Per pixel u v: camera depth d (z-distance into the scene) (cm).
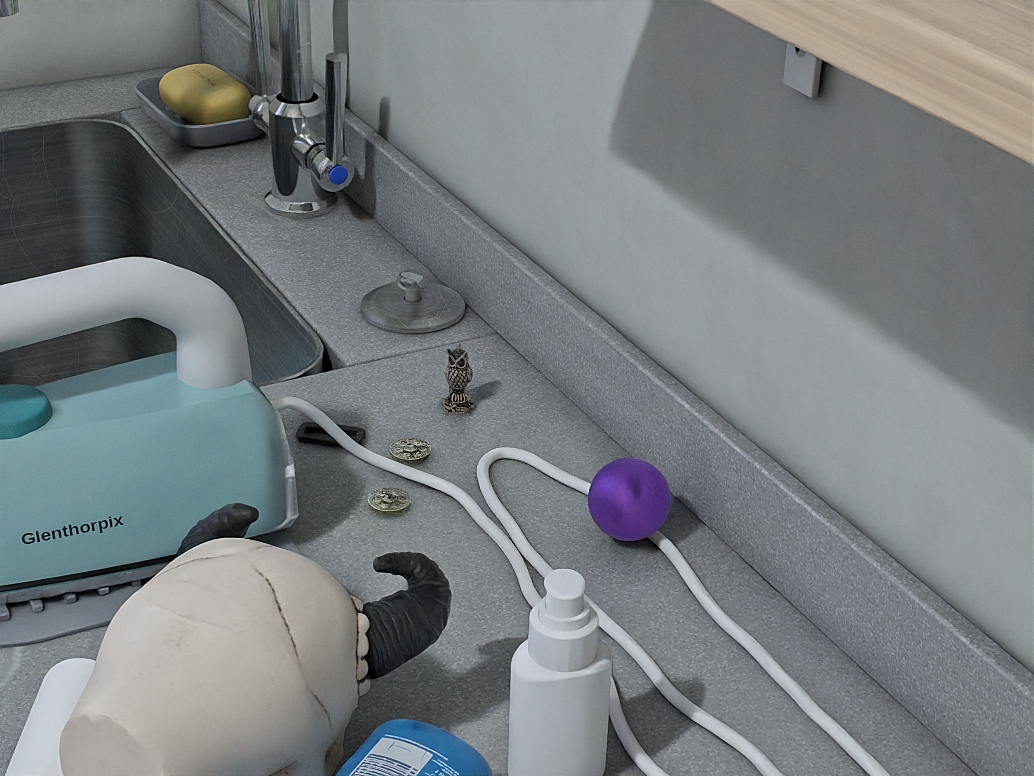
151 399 84.7
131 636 66.2
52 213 142.3
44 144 139.6
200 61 153.0
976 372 71.3
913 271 73.5
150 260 82.9
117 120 142.2
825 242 78.7
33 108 141.7
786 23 40.9
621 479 86.9
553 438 98.5
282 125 121.3
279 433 85.4
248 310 119.2
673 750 75.8
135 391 85.4
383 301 111.3
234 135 134.9
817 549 82.1
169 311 83.0
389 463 94.1
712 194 86.2
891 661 78.7
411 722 70.4
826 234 78.5
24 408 82.3
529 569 87.3
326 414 100.1
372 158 121.8
